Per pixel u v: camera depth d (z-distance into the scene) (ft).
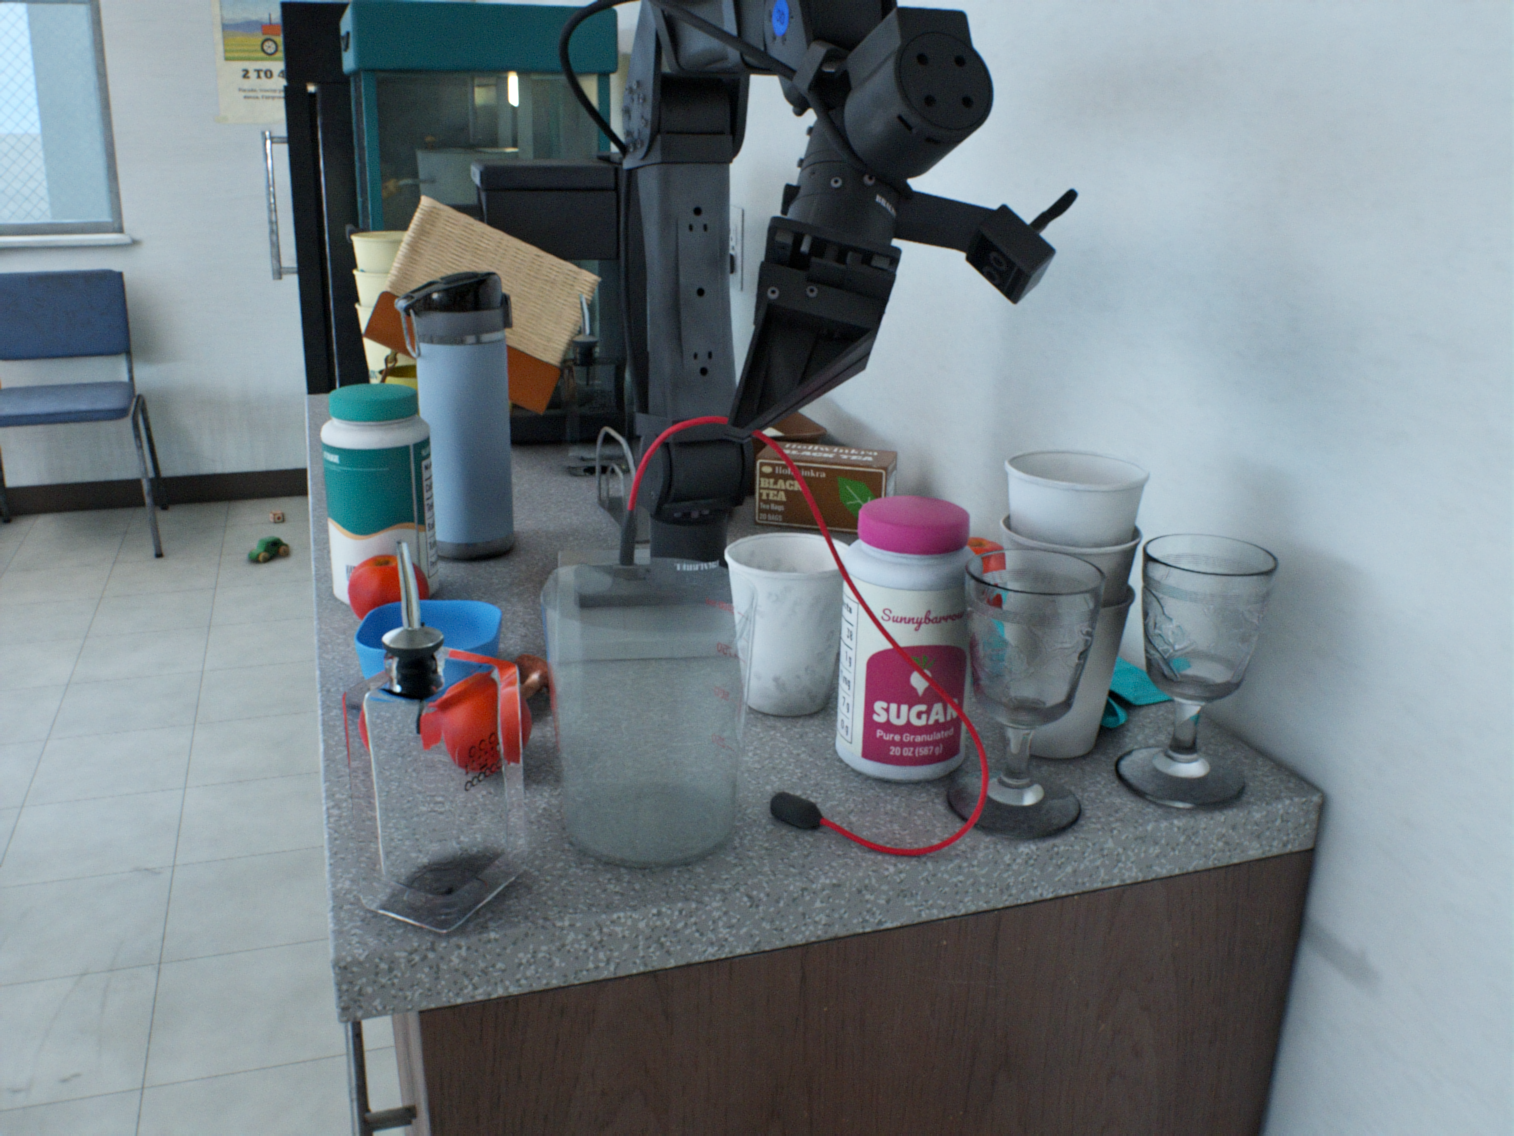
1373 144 2.479
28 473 14.246
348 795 2.650
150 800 8.540
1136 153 3.202
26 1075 6.062
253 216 14.166
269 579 12.559
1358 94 2.502
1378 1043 2.656
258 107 13.841
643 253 5.238
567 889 2.351
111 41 13.220
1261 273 2.815
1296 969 2.885
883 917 2.463
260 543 13.050
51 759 9.031
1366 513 2.584
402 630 2.123
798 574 2.876
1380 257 2.490
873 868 2.437
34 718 9.624
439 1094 2.282
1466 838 2.404
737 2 2.727
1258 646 2.929
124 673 10.427
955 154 4.091
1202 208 2.983
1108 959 2.681
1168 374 3.160
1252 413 2.883
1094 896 2.614
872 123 2.297
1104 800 2.694
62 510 14.463
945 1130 2.690
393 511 3.538
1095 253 3.410
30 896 7.457
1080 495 2.631
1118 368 3.357
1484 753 2.351
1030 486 2.681
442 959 2.201
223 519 14.326
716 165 3.276
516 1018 2.282
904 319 4.548
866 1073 2.573
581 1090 2.373
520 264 4.865
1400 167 2.421
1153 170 3.144
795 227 2.321
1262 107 2.762
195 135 13.739
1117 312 3.340
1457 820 2.421
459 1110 2.305
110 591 12.161
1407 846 2.546
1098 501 2.635
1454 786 2.423
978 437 4.109
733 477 3.450
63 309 13.437
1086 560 2.673
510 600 3.714
